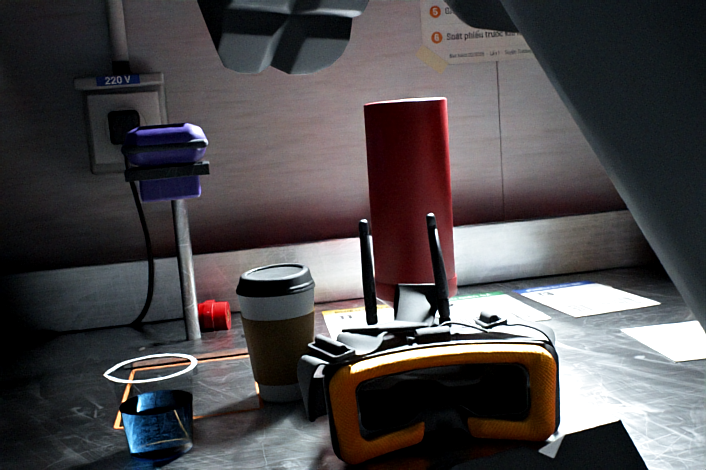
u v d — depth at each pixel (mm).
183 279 830
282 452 551
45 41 978
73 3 978
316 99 1044
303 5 95
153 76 927
